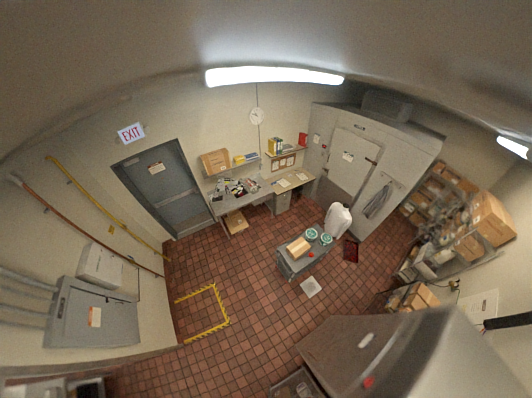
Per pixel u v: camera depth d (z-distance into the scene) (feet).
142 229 7.127
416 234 8.150
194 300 6.854
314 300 6.755
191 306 6.609
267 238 9.655
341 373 1.743
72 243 2.486
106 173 4.473
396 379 0.909
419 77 1.109
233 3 0.349
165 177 6.903
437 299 3.147
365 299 6.395
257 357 4.980
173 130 5.203
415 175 4.371
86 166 3.746
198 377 4.171
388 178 5.553
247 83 5.376
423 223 8.210
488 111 0.789
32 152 1.503
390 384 0.898
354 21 0.427
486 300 1.483
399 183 5.129
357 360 1.819
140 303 4.322
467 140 4.430
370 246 8.658
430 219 7.311
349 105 7.917
